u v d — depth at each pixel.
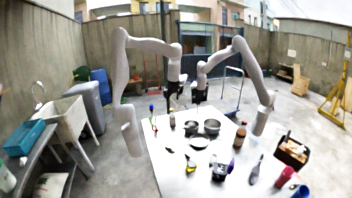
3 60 0.479
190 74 4.204
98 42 3.021
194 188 0.501
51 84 1.420
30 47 0.893
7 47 0.502
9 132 0.546
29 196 0.514
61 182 0.768
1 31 0.358
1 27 0.341
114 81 0.565
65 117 0.961
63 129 0.993
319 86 2.826
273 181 0.436
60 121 0.948
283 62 4.415
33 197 0.472
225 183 0.500
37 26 0.949
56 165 0.984
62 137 1.024
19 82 0.753
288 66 3.854
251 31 4.271
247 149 0.669
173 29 3.477
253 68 0.663
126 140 0.630
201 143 0.769
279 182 0.394
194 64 4.102
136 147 0.659
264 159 0.574
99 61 3.252
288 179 0.351
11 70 0.615
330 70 2.162
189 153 0.705
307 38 2.824
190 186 0.513
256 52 4.800
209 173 0.566
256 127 0.740
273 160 0.549
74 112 1.151
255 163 0.566
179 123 0.989
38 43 1.048
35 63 1.033
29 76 0.927
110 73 3.501
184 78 0.693
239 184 0.479
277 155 0.887
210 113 1.091
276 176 0.454
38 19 0.929
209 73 4.409
